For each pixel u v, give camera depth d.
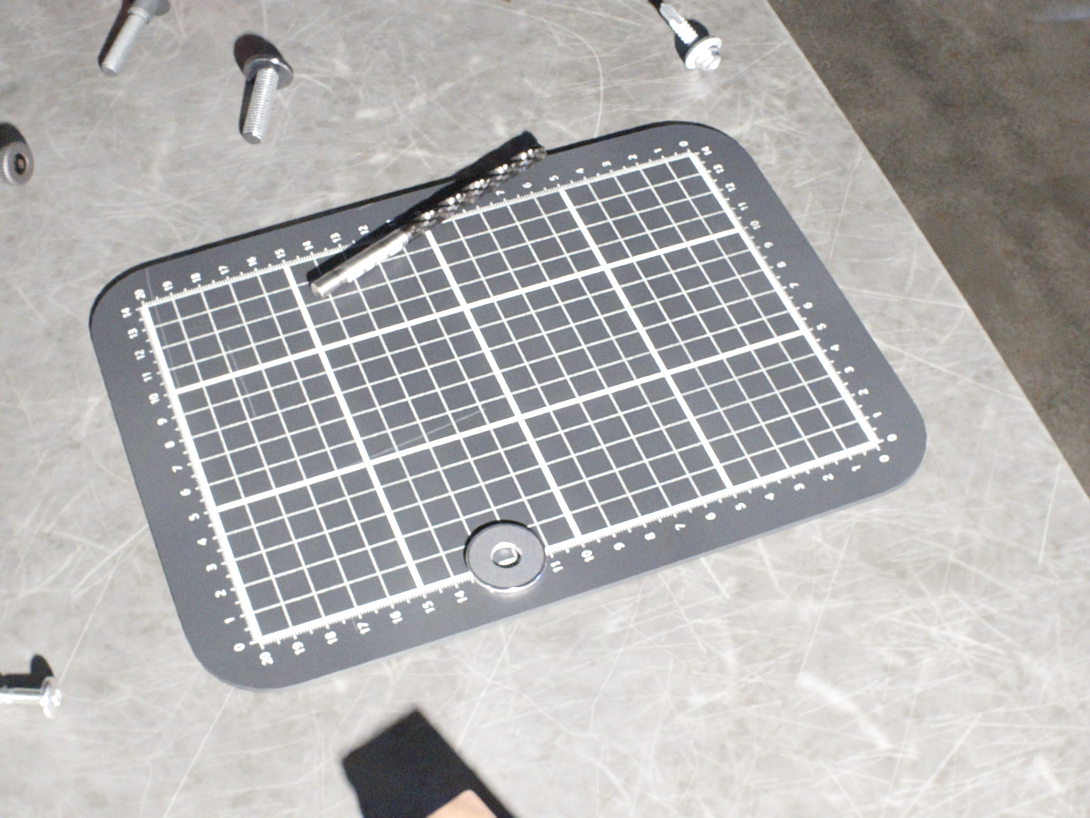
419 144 0.679
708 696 0.536
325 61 0.708
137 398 0.600
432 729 0.529
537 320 0.621
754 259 0.639
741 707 0.534
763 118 0.689
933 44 2.061
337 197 0.662
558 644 0.547
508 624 0.552
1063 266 1.848
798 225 0.654
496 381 0.605
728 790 0.517
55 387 0.607
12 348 0.618
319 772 0.520
